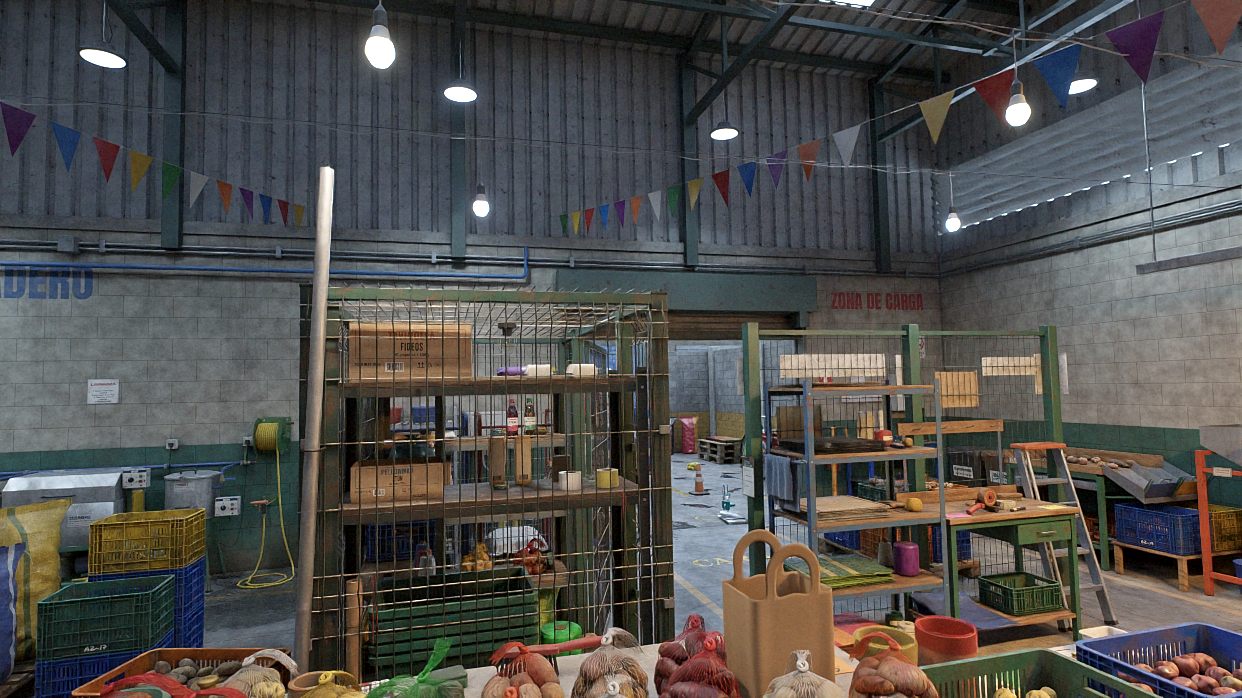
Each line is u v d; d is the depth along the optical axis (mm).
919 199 8480
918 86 8542
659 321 2268
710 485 10525
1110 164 6317
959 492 4358
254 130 6342
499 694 1264
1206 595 4812
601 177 7288
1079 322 6486
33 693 3575
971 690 1710
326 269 1914
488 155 6958
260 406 6121
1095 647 1831
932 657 1863
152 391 5890
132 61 6124
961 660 1722
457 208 6615
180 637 3897
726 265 7477
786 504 3724
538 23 6830
